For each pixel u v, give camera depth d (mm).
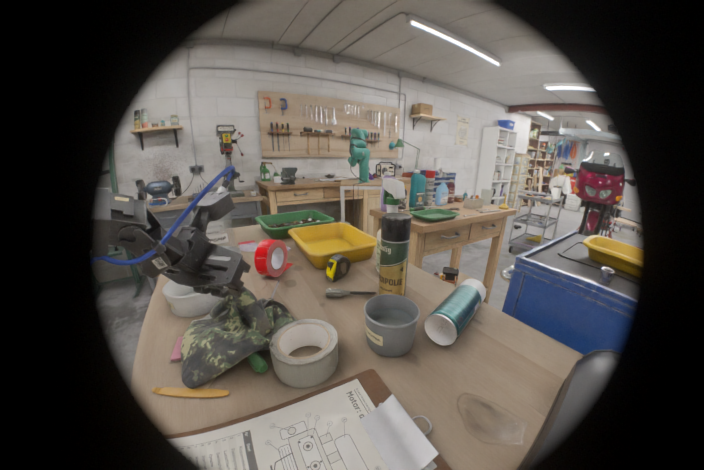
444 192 1695
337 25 2037
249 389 328
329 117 2931
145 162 2081
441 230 1350
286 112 2645
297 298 561
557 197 2901
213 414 284
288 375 329
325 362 339
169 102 2030
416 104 3469
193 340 364
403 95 3438
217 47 2080
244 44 2189
